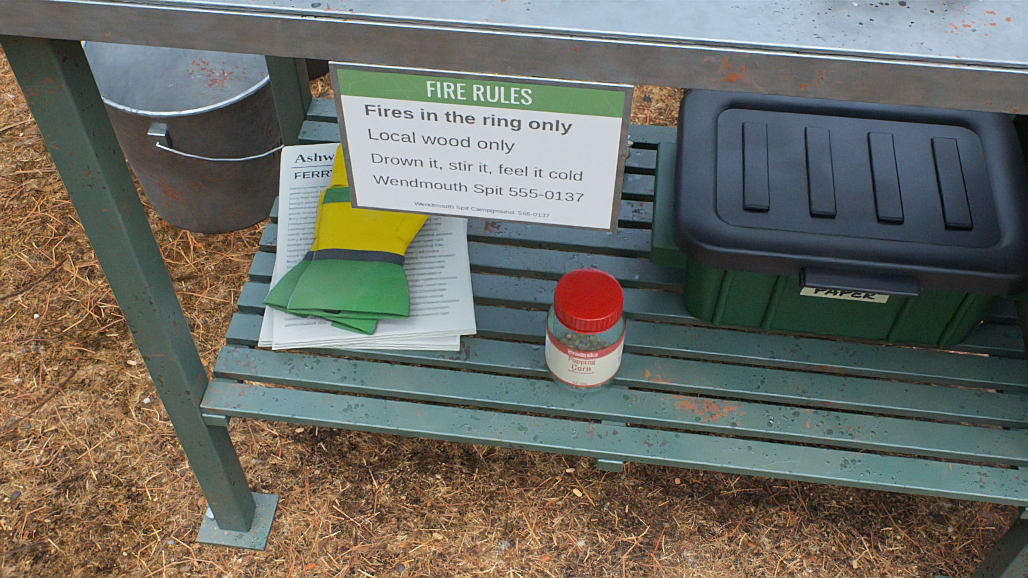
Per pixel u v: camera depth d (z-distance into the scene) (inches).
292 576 47.39
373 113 26.14
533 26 23.70
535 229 45.89
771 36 23.32
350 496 49.83
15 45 27.46
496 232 45.82
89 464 51.13
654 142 49.16
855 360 41.31
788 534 48.26
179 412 40.88
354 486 50.16
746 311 41.35
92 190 31.47
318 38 24.68
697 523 48.68
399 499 49.69
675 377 40.96
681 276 44.11
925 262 37.14
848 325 41.17
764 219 38.92
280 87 49.59
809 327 41.64
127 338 55.85
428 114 25.91
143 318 36.28
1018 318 46.38
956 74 22.98
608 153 26.06
